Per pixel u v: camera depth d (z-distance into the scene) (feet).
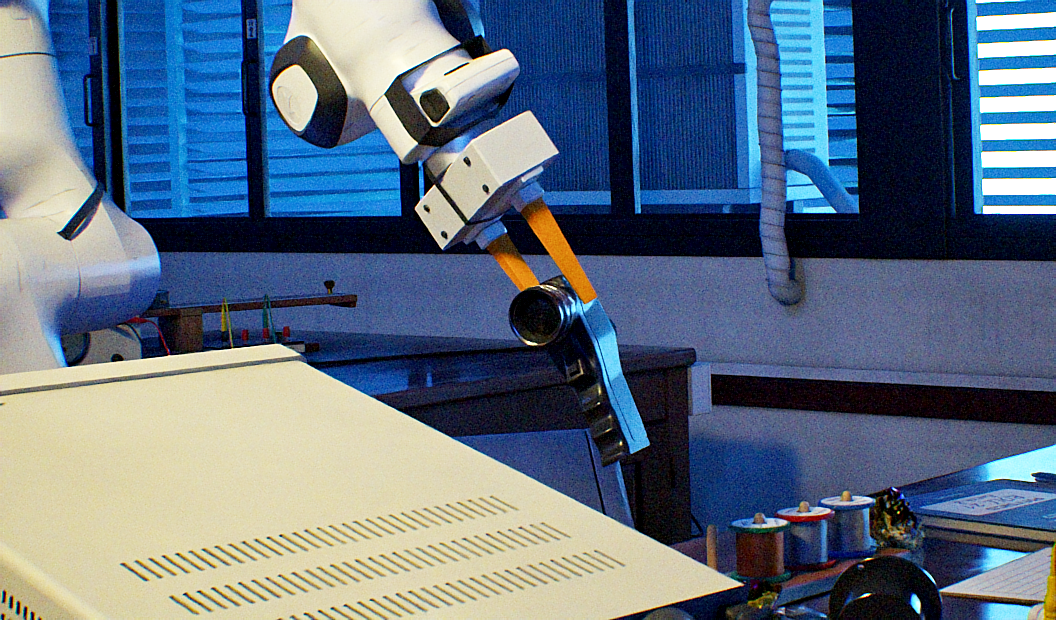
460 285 17.724
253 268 19.371
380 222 18.243
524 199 5.431
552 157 5.433
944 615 5.662
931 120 14.674
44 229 6.447
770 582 5.918
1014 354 14.440
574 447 10.565
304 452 4.074
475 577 3.641
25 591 3.384
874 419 15.217
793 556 6.095
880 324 15.125
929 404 14.865
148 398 4.216
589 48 17.961
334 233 18.619
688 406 13.122
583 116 18.054
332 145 5.817
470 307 17.670
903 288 14.978
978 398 14.605
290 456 4.042
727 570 6.388
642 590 3.700
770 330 15.746
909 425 15.031
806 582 5.935
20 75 6.462
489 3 18.639
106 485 3.760
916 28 14.689
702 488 16.264
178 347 13.054
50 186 6.550
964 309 14.670
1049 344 14.259
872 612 5.037
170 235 20.081
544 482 10.421
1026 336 14.369
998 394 14.500
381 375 12.146
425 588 3.565
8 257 6.277
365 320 18.481
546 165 5.472
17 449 3.849
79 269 6.469
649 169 17.679
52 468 3.792
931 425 14.913
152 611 3.309
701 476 16.262
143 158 29.378
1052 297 14.217
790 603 5.891
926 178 14.739
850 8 35.451
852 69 19.575
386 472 4.044
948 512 6.934
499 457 10.471
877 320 15.138
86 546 3.498
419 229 17.951
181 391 4.286
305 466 4.006
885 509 6.503
